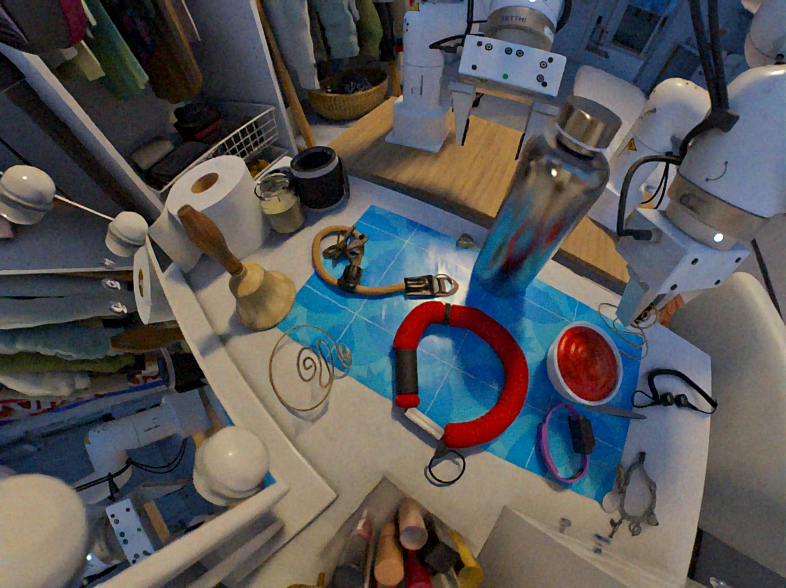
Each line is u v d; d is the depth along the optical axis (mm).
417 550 168
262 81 711
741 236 108
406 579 131
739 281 266
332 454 234
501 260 254
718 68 76
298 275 324
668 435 224
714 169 105
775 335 201
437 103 472
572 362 223
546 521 199
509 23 179
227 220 277
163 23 415
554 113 222
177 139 896
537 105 224
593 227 441
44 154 501
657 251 152
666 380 255
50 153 516
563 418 244
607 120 121
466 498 215
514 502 210
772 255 629
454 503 213
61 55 299
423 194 479
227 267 228
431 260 332
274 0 502
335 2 488
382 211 370
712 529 227
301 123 866
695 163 117
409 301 306
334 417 251
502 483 220
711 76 81
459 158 521
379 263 330
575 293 312
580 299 308
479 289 313
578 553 102
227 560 112
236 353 278
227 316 299
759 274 676
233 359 275
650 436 227
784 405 169
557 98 1812
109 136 642
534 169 165
